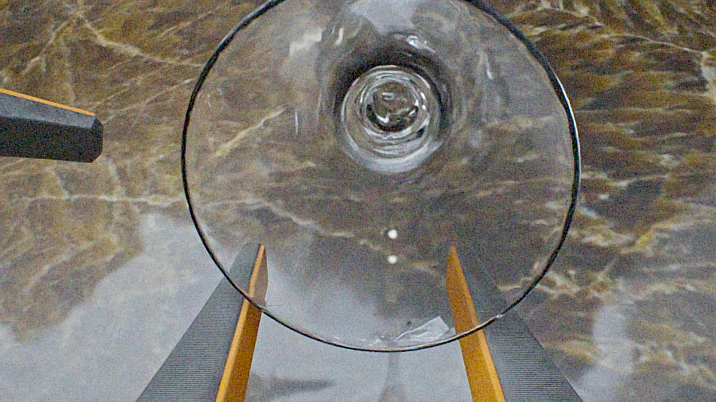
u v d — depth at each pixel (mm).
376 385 307
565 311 325
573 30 494
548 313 325
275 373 316
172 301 352
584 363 305
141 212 401
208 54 517
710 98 426
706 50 462
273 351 325
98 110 478
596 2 518
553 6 519
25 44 553
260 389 311
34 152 105
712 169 383
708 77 441
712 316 316
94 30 559
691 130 407
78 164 438
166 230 389
